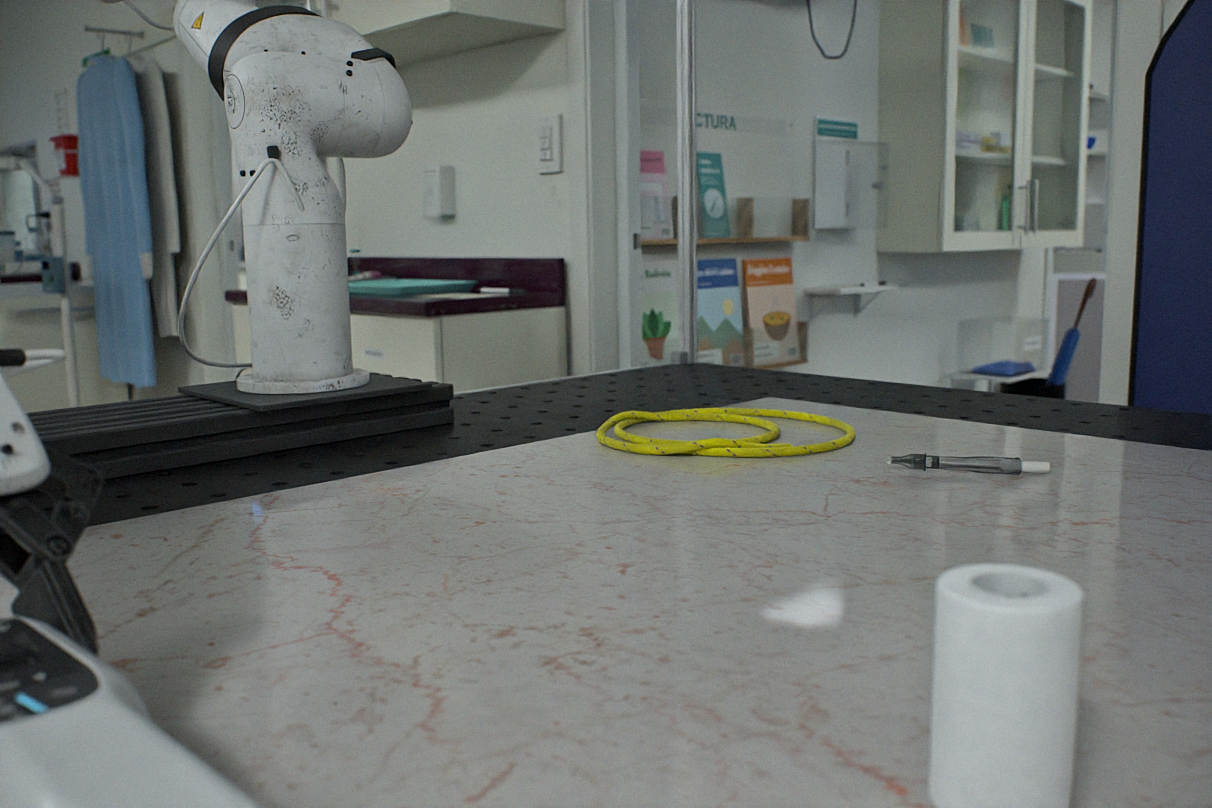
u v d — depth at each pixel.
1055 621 0.314
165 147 3.372
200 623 0.522
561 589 0.566
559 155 2.144
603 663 0.467
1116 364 1.408
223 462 0.906
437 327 1.963
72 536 0.404
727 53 2.630
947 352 3.556
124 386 3.925
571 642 0.492
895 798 0.350
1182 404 1.317
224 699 0.435
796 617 0.518
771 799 0.352
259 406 0.914
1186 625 0.496
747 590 0.559
